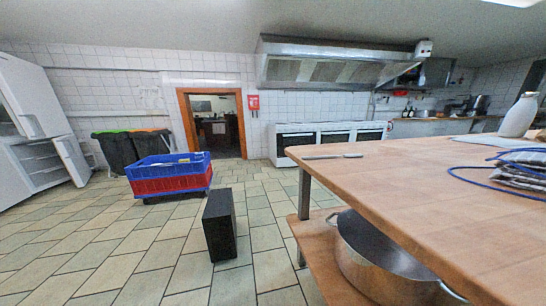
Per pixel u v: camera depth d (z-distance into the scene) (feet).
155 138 6.442
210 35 5.368
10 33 4.958
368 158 1.395
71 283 2.349
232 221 2.530
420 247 0.482
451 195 0.752
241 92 7.600
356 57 5.679
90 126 6.945
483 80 9.869
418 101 9.950
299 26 4.948
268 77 7.067
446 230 0.532
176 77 6.903
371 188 0.840
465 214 0.612
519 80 8.628
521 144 1.681
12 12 4.004
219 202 2.740
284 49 5.069
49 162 6.287
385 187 0.847
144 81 6.836
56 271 2.546
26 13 4.053
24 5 3.768
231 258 2.688
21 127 4.490
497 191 0.778
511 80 8.877
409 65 6.834
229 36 5.466
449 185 0.853
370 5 4.058
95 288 2.271
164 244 3.031
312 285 2.243
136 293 2.194
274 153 7.192
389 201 0.713
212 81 7.250
